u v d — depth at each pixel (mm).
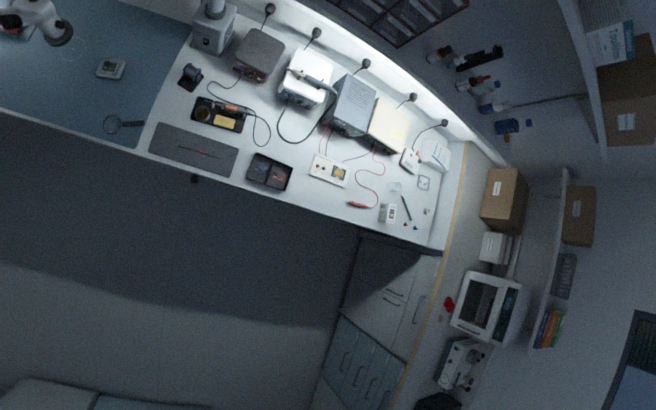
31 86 414
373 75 960
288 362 1764
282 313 1715
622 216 799
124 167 1152
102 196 1097
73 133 514
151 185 1244
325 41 757
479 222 1301
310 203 936
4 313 762
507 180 1186
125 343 1180
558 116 719
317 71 781
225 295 1510
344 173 975
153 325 1279
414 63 569
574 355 836
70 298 1002
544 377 925
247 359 1602
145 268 1252
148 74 610
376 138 958
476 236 1295
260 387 1660
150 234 1261
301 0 419
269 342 1679
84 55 488
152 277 1275
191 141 710
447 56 639
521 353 1095
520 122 879
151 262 1270
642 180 724
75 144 979
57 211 953
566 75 528
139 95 607
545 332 904
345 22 463
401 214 1166
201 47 674
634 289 679
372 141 995
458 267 1226
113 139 584
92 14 471
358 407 1353
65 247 988
